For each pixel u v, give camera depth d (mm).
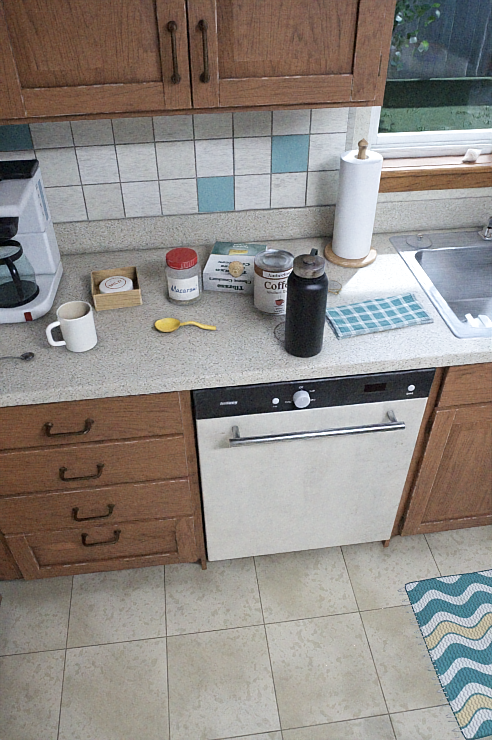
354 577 1922
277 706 1618
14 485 1507
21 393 1277
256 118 1573
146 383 1304
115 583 1912
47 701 1630
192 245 1778
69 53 1138
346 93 1254
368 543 2021
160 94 1208
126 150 1583
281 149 1636
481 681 1657
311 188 1723
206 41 1119
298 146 1637
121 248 1753
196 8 1115
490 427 1607
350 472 1652
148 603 1858
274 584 1906
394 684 1659
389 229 1828
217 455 1534
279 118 1581
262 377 1336
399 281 1615
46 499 1558
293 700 1630
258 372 1325
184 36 1143
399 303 1522
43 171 1590
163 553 1801
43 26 1102
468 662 1700
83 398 1308
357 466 1639
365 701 1625
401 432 1570
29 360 1362
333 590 1887
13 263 1373
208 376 1315
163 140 1579
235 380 1332
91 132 1541
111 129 1543
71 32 1115
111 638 1771
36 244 1513
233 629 1791
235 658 1722
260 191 1709
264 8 1131
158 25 1126
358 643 1753
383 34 1205
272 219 1756
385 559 1972
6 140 1525
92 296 1570
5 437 1394
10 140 1526
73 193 1640
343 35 1182
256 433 1499
